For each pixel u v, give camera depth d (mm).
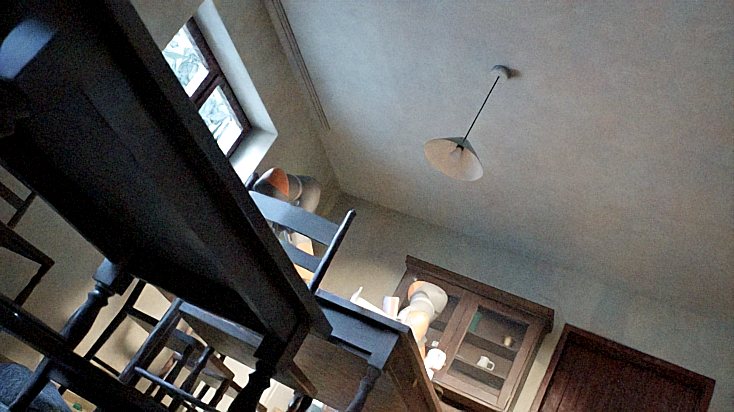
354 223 5652
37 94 666
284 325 1286
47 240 3269
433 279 4946
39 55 654
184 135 845
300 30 4187
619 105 3408
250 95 4425
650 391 4665
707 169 3484
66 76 688
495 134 4108
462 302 4809
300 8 4003
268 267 1155
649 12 2872
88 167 1179
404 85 4142
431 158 3492
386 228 5567
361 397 2148
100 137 1011
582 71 3336
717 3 2686
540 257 5115
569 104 3578
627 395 4681
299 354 2741
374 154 5032
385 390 2519
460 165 3491
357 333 2269
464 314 4760
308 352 2621
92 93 730
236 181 946
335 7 3840
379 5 3649
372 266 5409
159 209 1183
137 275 1485
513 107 3816
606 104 3446
